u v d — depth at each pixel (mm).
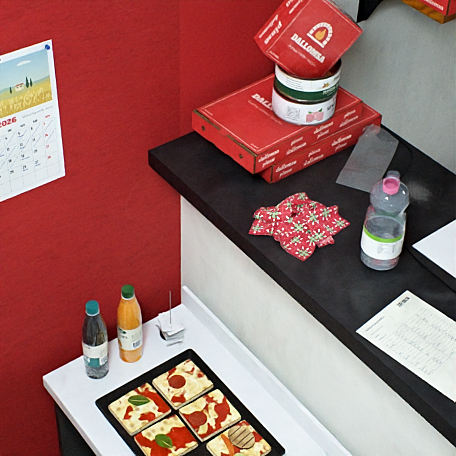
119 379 2529
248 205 2262
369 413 2212
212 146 2430
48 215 2322
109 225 2469
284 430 2422
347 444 2342
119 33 2173
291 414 2448
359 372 2183
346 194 2302
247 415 2443
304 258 2130
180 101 2398
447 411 1830
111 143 2328
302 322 2305
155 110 2361
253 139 2283
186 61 2341
